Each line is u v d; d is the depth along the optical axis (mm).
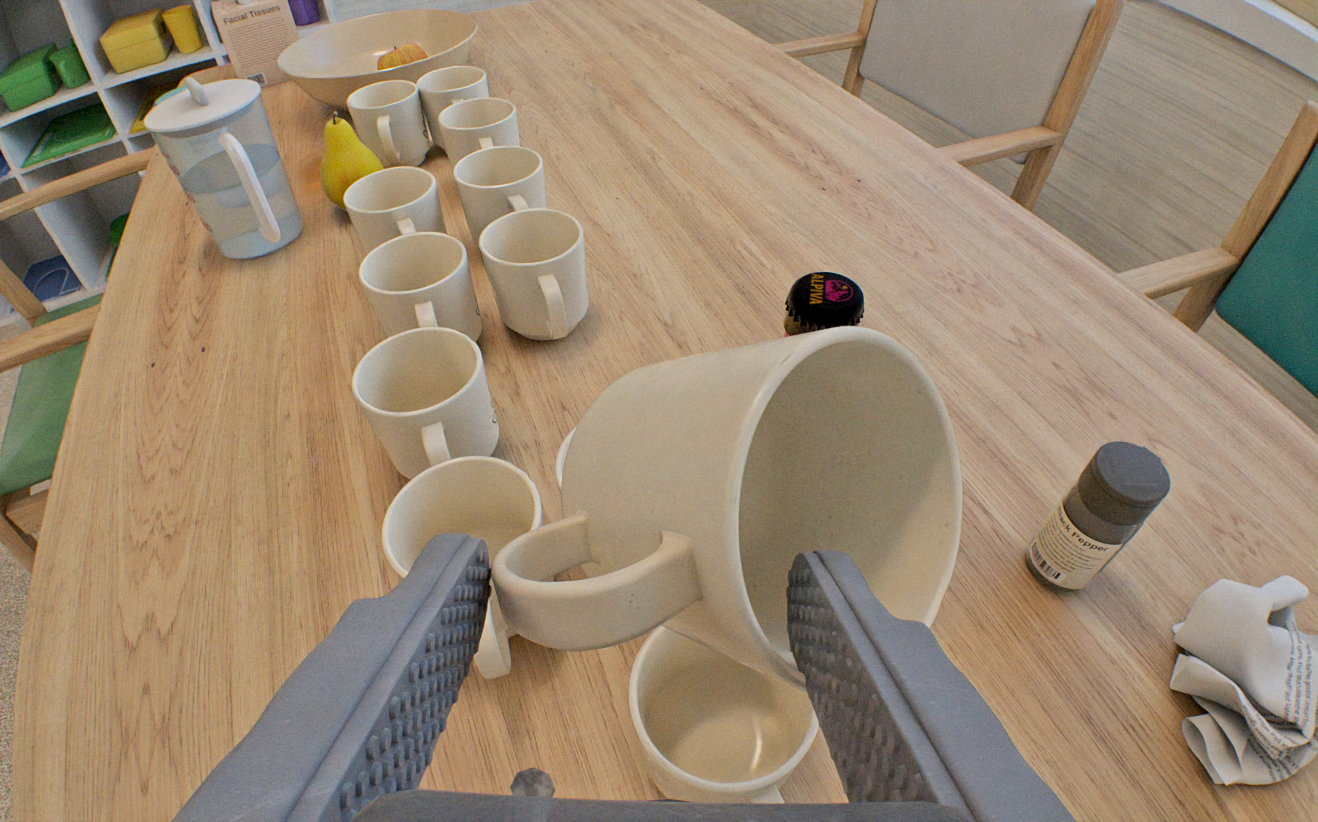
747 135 818
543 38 1093
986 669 363
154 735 342
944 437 167
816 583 129
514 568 153
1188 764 318
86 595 401
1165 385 511
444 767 335
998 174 1598
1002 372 525
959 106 1184
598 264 636
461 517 397
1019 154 1108
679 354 547
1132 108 1215
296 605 399
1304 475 444
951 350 543
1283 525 416
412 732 97
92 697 355
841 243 652
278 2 938
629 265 634
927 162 765
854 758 101
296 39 985
